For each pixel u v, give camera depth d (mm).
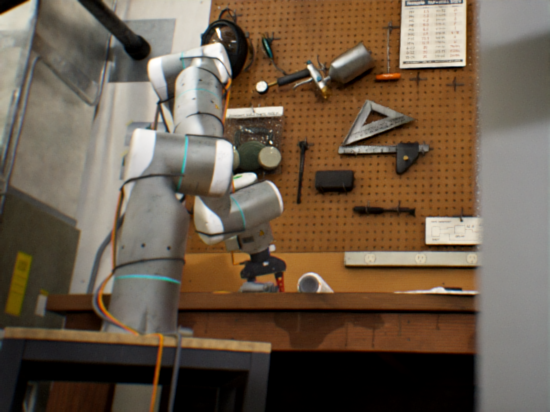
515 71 337
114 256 1779
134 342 1532
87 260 3047
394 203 2910
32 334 1492
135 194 1764
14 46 2815
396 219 2888
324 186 2932
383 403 2689
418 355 2549
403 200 2909
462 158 2929
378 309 2073
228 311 2152
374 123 2999
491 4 356
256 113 3069
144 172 1773
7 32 2839
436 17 3123
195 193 1837
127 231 1742
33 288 2771
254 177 2383
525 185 318
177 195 3035
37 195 2834
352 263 2830
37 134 2841
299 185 2958
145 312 1673
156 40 3330
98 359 1509
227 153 1838
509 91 336
